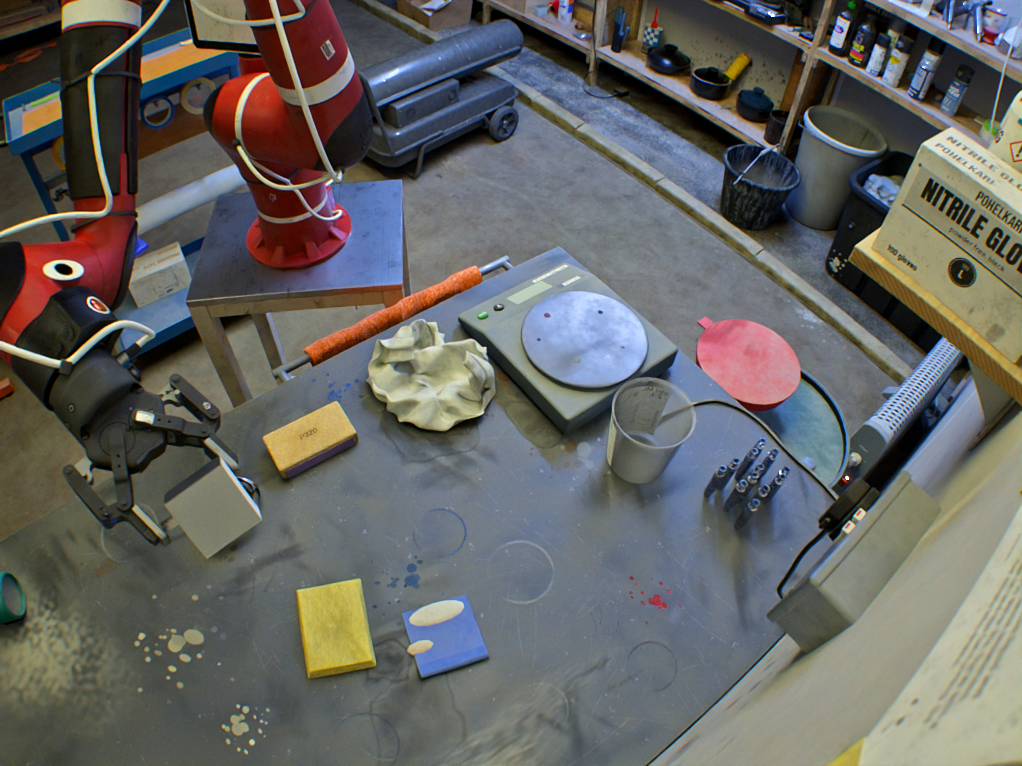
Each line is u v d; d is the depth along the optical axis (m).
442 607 0.724
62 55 0.523
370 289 1.137
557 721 0.653
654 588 0.756
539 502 0.822
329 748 0.616
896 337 2.287
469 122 2.761
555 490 0.835
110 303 0.607
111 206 0.571
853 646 0.334
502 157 2.885
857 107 2.480
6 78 3.581
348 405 0.899
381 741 0.627
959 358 1.772
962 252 0.436
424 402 0.870
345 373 0.934
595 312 0.957
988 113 1.998
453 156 2.872
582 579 0.760
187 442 0.517
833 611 0.408
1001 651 0.143
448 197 2.672
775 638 0.718
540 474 0.848
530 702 0.665
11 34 3.513
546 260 1.109
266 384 2.019
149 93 1.429
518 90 3.200
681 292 2.388
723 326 1.307
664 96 3.340
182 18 4.092
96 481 1.747
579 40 3.275
